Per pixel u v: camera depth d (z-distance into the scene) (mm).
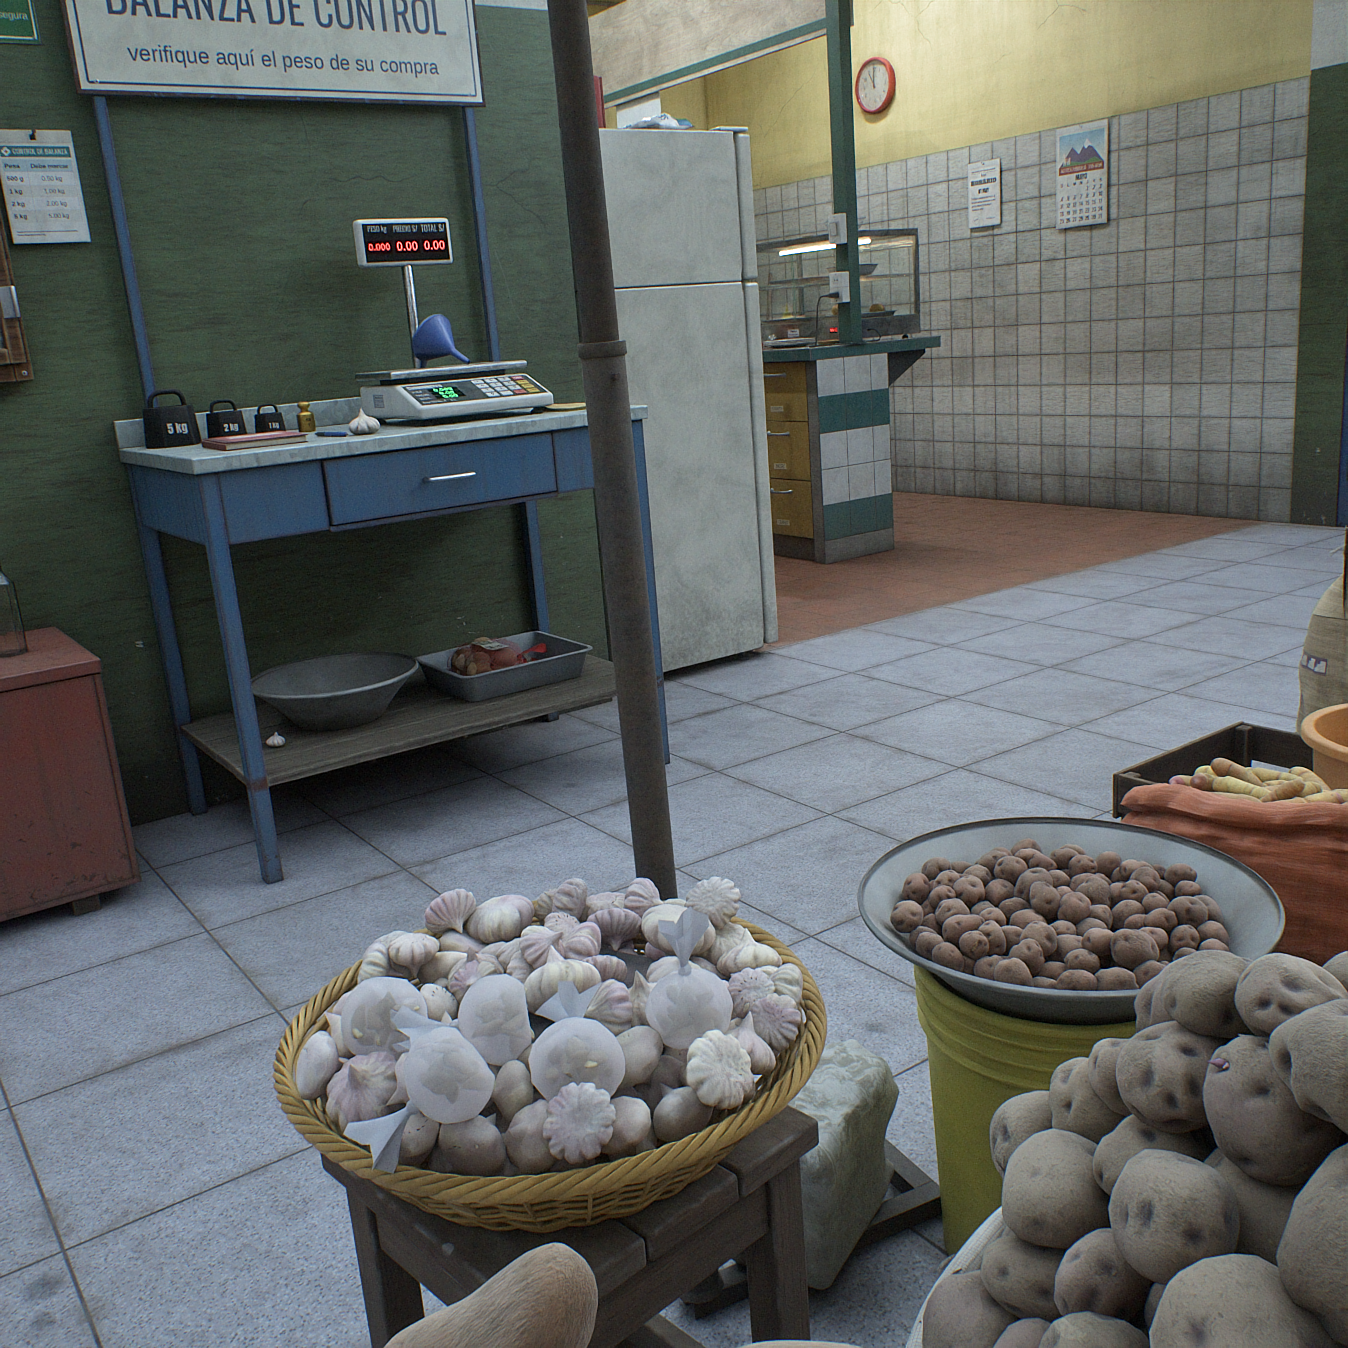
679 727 3448
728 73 7997
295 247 3016
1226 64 5448
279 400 3053
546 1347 471
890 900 1425
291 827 2940
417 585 3334
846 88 5177
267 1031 2058
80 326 2784
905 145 6964
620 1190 865
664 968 1027
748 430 3900
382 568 3271
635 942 1204
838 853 2565
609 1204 879
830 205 7517
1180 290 5834
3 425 2732
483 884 2550
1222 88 5484
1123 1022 1253
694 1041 886
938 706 3454
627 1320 923
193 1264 1539
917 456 7369
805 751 3180
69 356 2782
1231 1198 569
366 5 2972
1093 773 2885
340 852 2770
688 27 5940
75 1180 1716
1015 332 6628
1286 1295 519
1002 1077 1275
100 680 2492
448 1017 961
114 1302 1486
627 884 2498
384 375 2856
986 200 6591
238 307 2965
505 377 2963
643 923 1073
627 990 956
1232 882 1381
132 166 2790
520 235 3335
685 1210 928
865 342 5432
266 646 3134
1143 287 5982
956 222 6791
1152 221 5875
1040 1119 761
